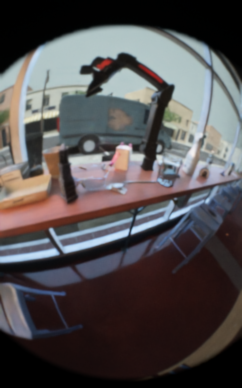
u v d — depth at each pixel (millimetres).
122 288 943
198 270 1119
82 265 1075
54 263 978
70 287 846
